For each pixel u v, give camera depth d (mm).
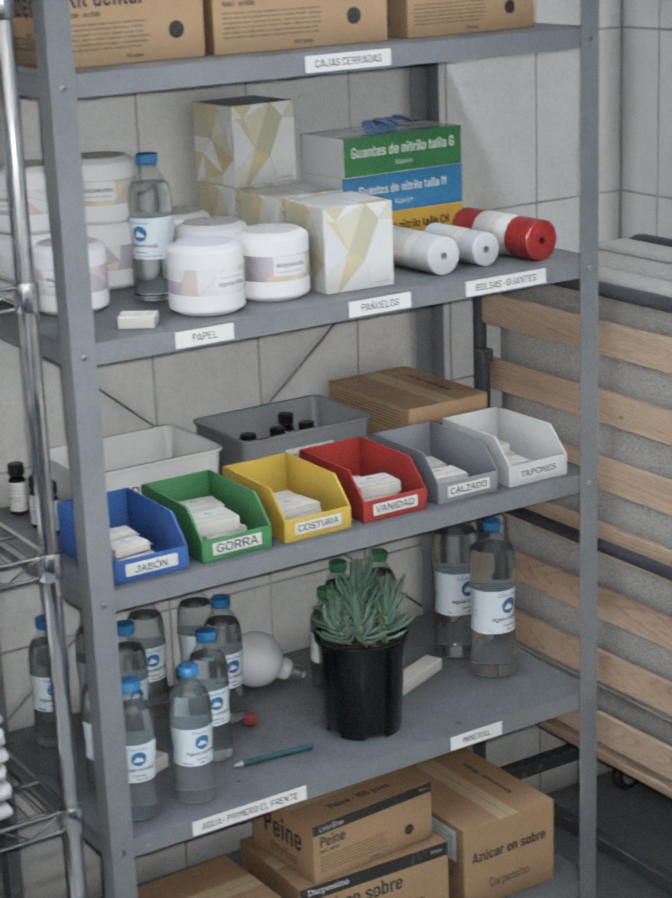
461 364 3385
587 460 2977
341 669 2910
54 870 3156
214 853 3332
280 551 2695
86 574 2536
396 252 2846
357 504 2794
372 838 2991
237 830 3348
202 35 2538
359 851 2979
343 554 3321
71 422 2481
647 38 3359
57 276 2429
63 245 2397
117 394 3016
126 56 2477
